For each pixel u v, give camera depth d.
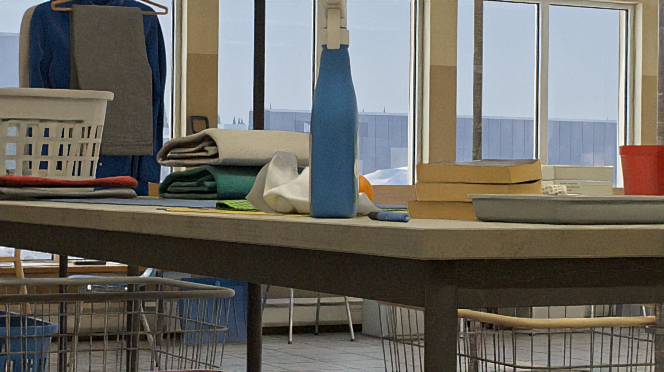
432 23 10.302
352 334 9.425
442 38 10.336
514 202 1.755
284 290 9.857
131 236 2.350
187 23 9.565
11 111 4.159
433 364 1.590
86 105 4.252
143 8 5.804
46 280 4.050
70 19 5.583
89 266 8.859
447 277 1.588
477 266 1.610
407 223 1.690
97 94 4.250
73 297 3.518
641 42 11.034
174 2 9.642
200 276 9.613
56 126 4.222
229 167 3.253
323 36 1.910
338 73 1.901
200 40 9.602
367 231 1.633
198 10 9.595
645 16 11.042
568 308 10.113
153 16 5.820
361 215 2.027
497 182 1.879
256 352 3.583
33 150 4.567
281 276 1.903
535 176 2.004
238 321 9.368
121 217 2.270
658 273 1.709
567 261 1.657
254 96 4.520
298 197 1.998
